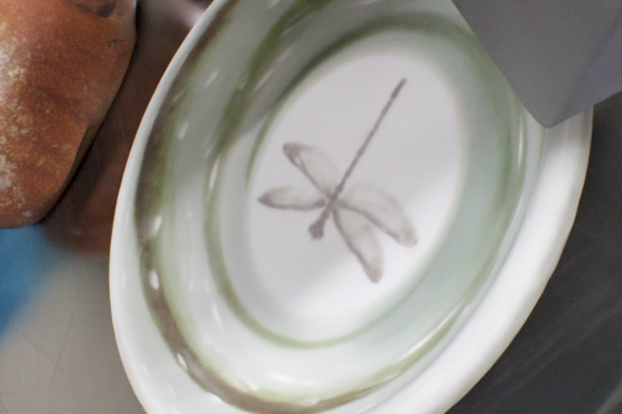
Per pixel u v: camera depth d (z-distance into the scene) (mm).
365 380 97
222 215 135
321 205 118
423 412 75
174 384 113
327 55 129
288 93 134
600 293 88
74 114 202
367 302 105
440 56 110
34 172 200
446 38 109
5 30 186
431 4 112
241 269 127
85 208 202
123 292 127
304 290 115
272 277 121
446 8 110
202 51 139
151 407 108
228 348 119
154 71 199
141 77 204
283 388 107
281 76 136
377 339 100
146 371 115
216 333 122
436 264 97
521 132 92
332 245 114
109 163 200
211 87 141
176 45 195
